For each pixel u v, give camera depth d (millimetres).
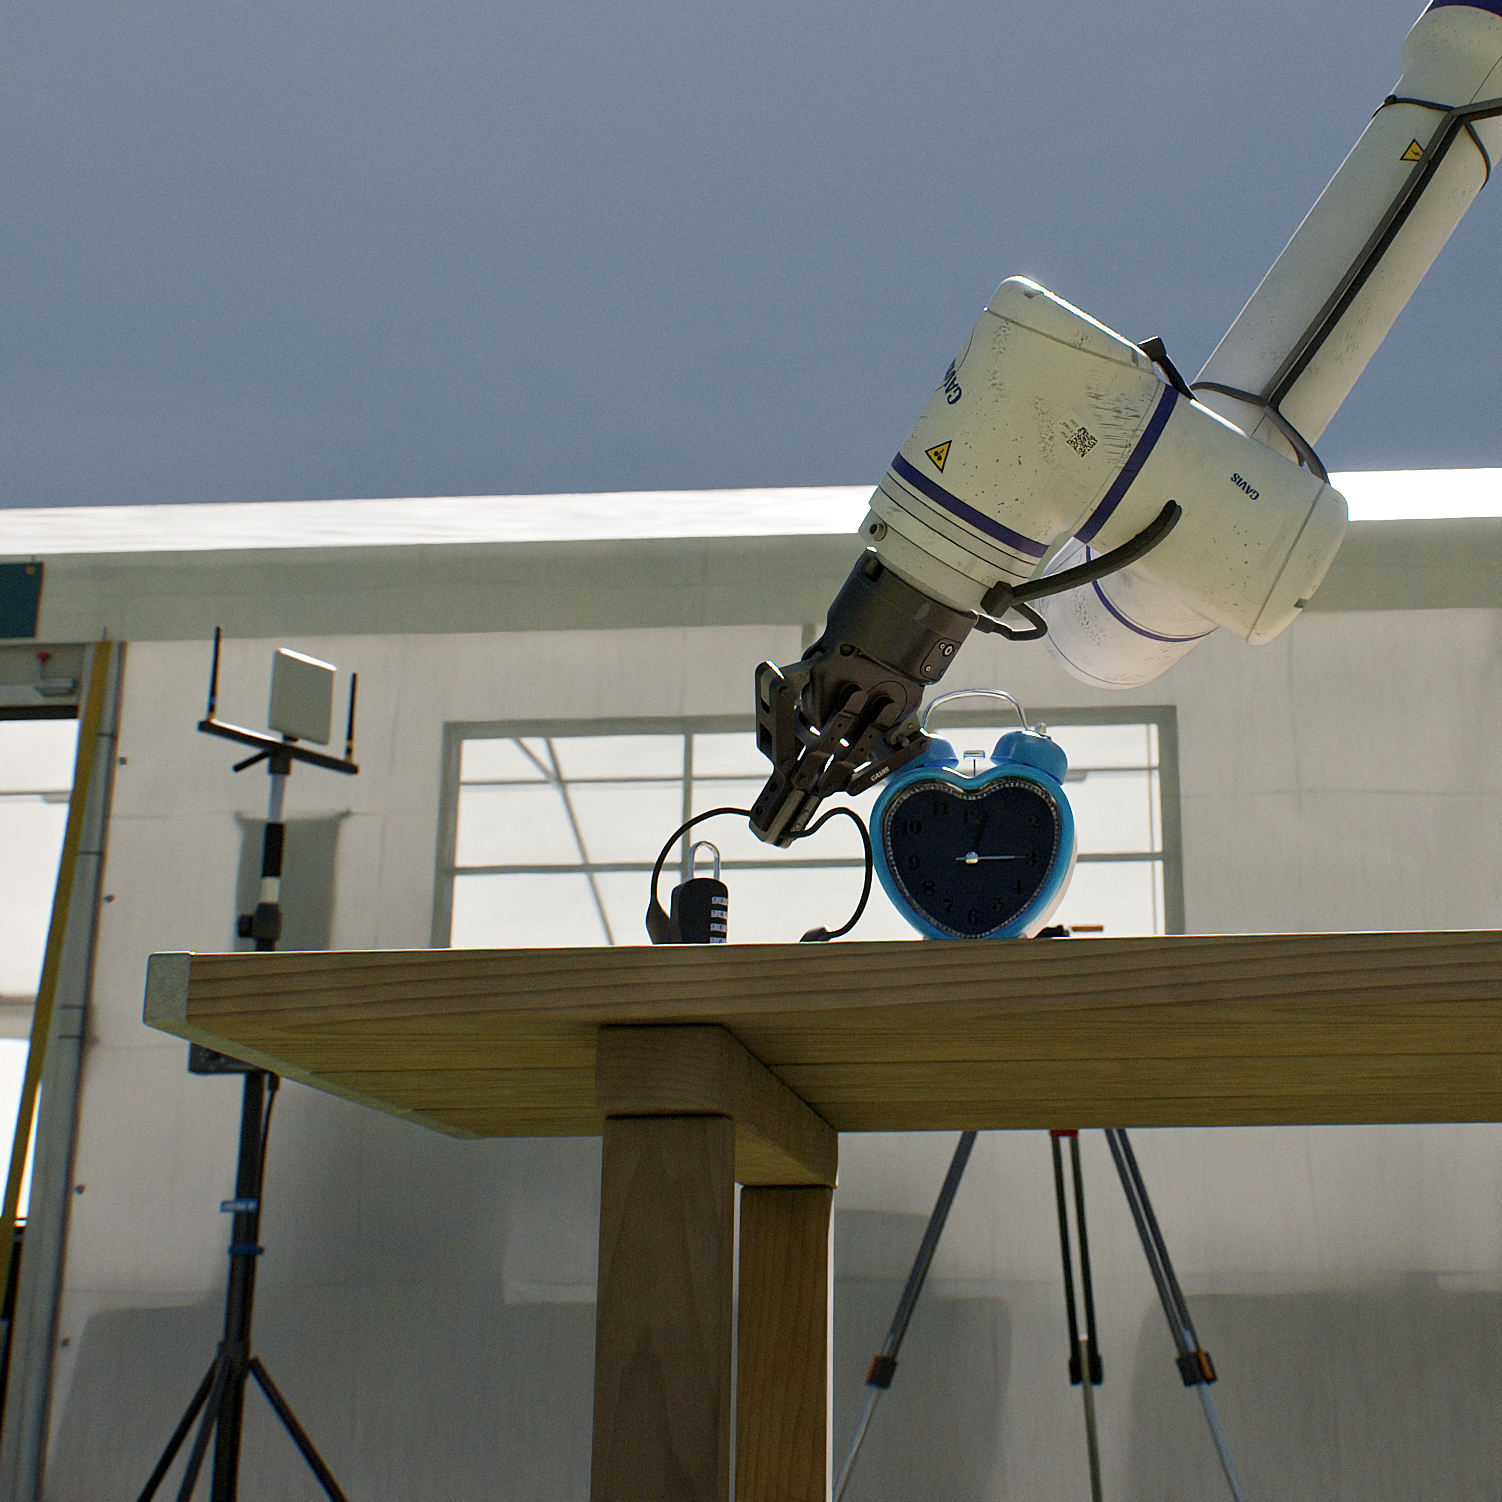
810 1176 1789
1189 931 4932
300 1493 4685
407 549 5232
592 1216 4817
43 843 10201
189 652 5224
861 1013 1308
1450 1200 4745
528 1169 4851
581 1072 1552
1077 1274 4738
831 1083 1626
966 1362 4697
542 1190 4838
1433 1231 4729
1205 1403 3724
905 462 1349
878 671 1379
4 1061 11020
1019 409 1318
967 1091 1681
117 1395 4758
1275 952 1300
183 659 5219
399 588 5203
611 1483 1283
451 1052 1449
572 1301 4769
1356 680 5078
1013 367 1319
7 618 5220
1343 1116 1878
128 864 5087
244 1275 4188
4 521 8137
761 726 1376
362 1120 4898
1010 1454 4642
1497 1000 1289
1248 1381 4662
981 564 1334
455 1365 4744
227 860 5078
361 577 5216
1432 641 5090
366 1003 1316
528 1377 4729
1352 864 4957
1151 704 5083
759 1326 1832
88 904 5039
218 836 5093
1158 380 1355
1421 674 5068
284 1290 4804
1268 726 5058
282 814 4448
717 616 5147
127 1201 4873
